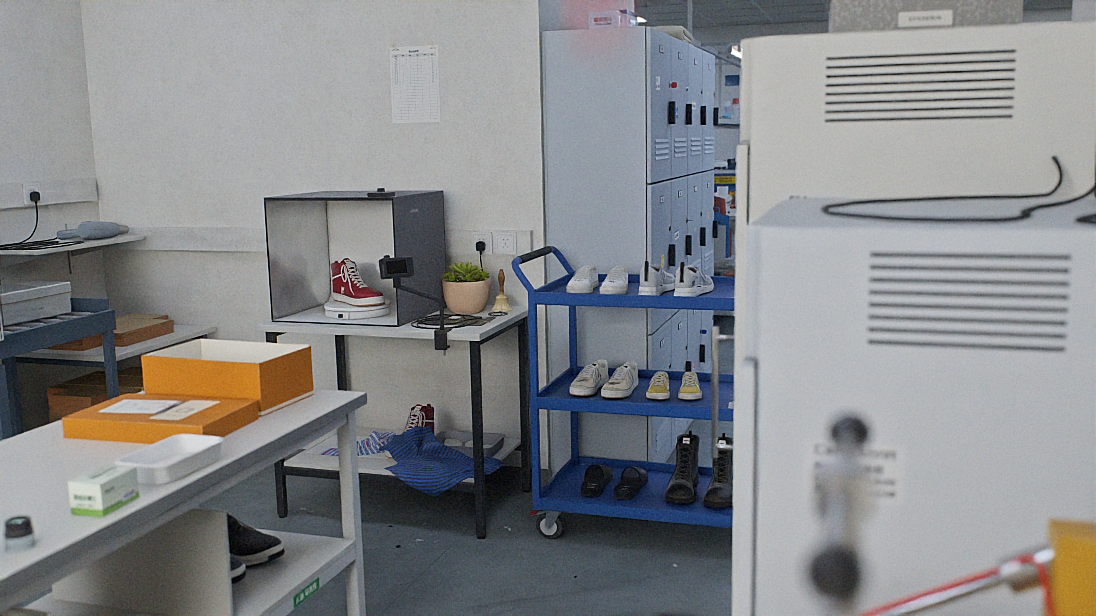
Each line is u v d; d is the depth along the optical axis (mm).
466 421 4216
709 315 5298
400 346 4253
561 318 4037
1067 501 1108
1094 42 1528
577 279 3620
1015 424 1111
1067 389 1090
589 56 3834
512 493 4100
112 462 1985
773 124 1689
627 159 3853
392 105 4087
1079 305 1073
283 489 3870
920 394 1137
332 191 4055
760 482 1209
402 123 4088
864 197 1664
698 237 4896
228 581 2070
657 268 3537
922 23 1858
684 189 4504
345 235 4127
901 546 1170
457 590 3230
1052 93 1556
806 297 1158
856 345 1149
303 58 4175
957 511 1145
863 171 1658
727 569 3344
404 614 3074
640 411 3400
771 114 1687
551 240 3997
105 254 4637
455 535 3678
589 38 3823
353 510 2503
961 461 1135
